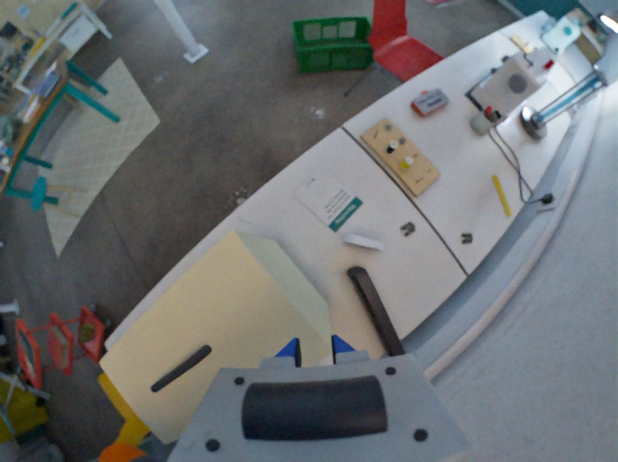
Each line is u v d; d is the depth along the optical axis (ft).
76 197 5.201
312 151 2.218
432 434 0.197
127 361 1.099
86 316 4.223
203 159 4.887
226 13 5.278
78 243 5.099
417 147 2.145
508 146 2.045
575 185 1.413
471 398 1.018
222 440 0.225
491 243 2.021
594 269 0.784
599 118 1.355
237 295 1.073
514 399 0.756
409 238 2.098
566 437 0.324
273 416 0.243
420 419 0.228
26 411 3.712
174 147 4.979
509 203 2.025
